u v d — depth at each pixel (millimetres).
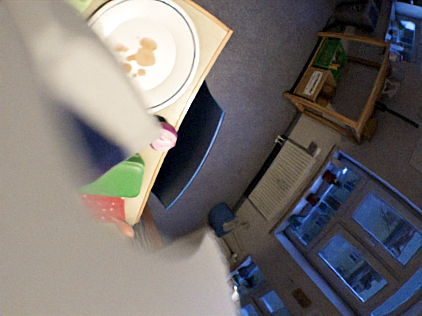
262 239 1667
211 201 1814
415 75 757
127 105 50
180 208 1638
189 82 348
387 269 742
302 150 1506
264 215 1613
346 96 1355
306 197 1496
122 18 223
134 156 355
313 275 1172
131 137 64
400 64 885
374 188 1113
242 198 2053
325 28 1322
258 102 1438
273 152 1894
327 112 1136
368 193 1150
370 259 908
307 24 1232
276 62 1309
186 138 498
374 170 1024
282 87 1483
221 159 1566
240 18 977
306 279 1146
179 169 485
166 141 372
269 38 1159
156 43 287
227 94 1257
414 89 778
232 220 1840
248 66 1213
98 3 185
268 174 1734
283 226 1616
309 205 1604
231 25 982
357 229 1121
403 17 853
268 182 1708
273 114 1601
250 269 1870
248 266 1901
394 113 795
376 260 859
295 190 1459
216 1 844
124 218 465
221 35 343
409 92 823
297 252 1449
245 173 1846
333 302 865
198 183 1580
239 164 1722
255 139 1652
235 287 1838
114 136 58
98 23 198
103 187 320
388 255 788
